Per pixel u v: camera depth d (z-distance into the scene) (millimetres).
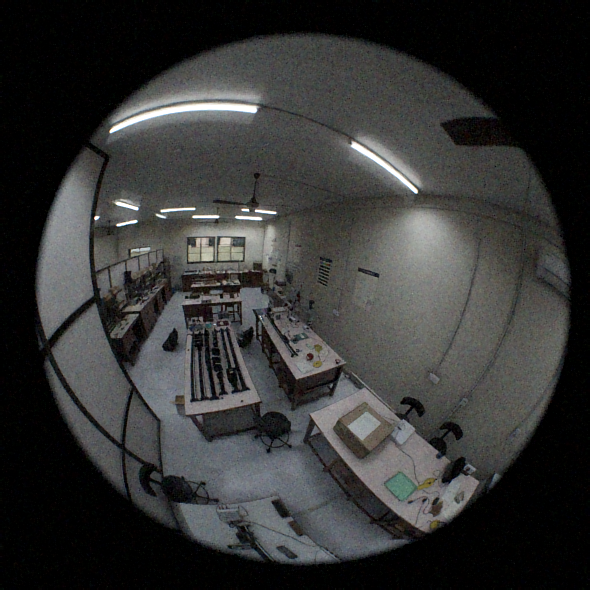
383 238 2364
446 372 1488
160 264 5837
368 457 999
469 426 910
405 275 2097
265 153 1314
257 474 1214
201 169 1511
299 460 1515
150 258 4627
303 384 2265
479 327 1141
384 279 2442
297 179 2127
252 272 8270
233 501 715
